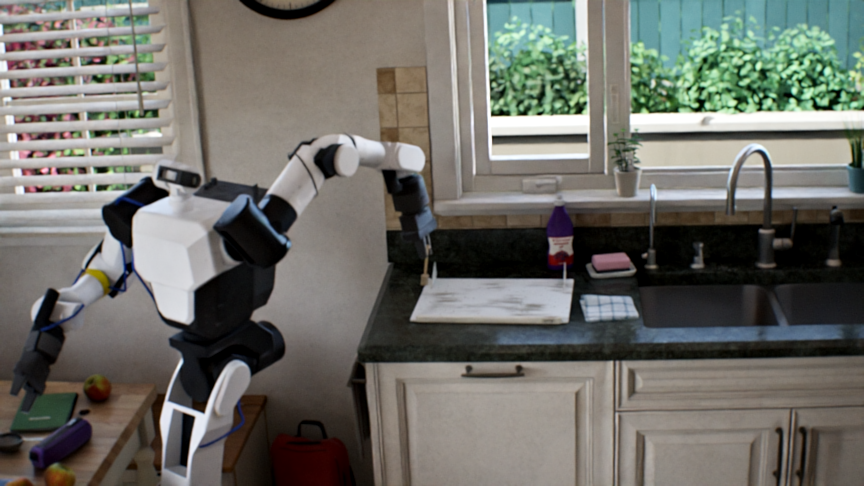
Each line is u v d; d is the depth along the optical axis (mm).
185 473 3028
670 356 3128
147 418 3386
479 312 3377
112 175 3758
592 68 3658
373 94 3673
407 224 3188
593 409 3227
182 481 3003
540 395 3231
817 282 3567
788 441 3202
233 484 3625
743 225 3661
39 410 3247
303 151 2905
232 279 2916
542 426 3258
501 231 3741
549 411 3243
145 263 2927
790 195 3609
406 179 3159
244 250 2848
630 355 3138
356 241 3821
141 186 3073
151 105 3647
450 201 3719
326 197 3786
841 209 3625
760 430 3205
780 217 3652
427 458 3321
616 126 3693
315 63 3661
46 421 3183
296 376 3984
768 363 3141
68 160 3747
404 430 3306
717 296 3614
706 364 3159
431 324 3336
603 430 3248
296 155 2897
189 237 2823
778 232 3655
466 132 3745
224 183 3095
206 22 3655
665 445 3241
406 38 3612
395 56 3631
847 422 3171
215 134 3760
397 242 3785
